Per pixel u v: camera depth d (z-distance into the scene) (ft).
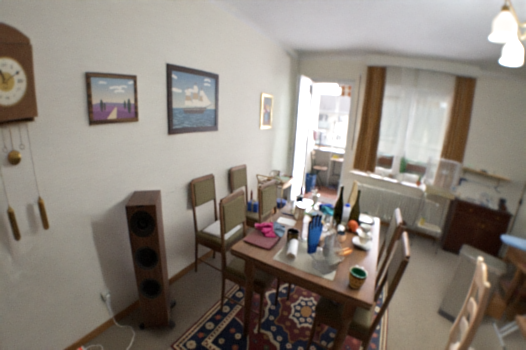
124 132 5.281
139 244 5.060
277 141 12.835
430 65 8.711
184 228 7.903
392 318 6.353
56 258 4.468
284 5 6.694
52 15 3.266
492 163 8.335
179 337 5.877
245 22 8.096
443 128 9.359
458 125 8.710
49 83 3.617
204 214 8.677
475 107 8.256
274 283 8.024
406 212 11.356
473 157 8.887
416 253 9.824
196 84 6.819
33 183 3.804
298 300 7.249
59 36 3.500
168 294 6.433
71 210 4.587
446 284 7.604
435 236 10.300
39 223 4.042
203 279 8.169
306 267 4.358
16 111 2.997
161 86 5.834
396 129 10.741
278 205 12.296
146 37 5.060
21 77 2.918
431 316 6.232
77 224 4.766
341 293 3.707
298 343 5.763
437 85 9.127
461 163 8.997
